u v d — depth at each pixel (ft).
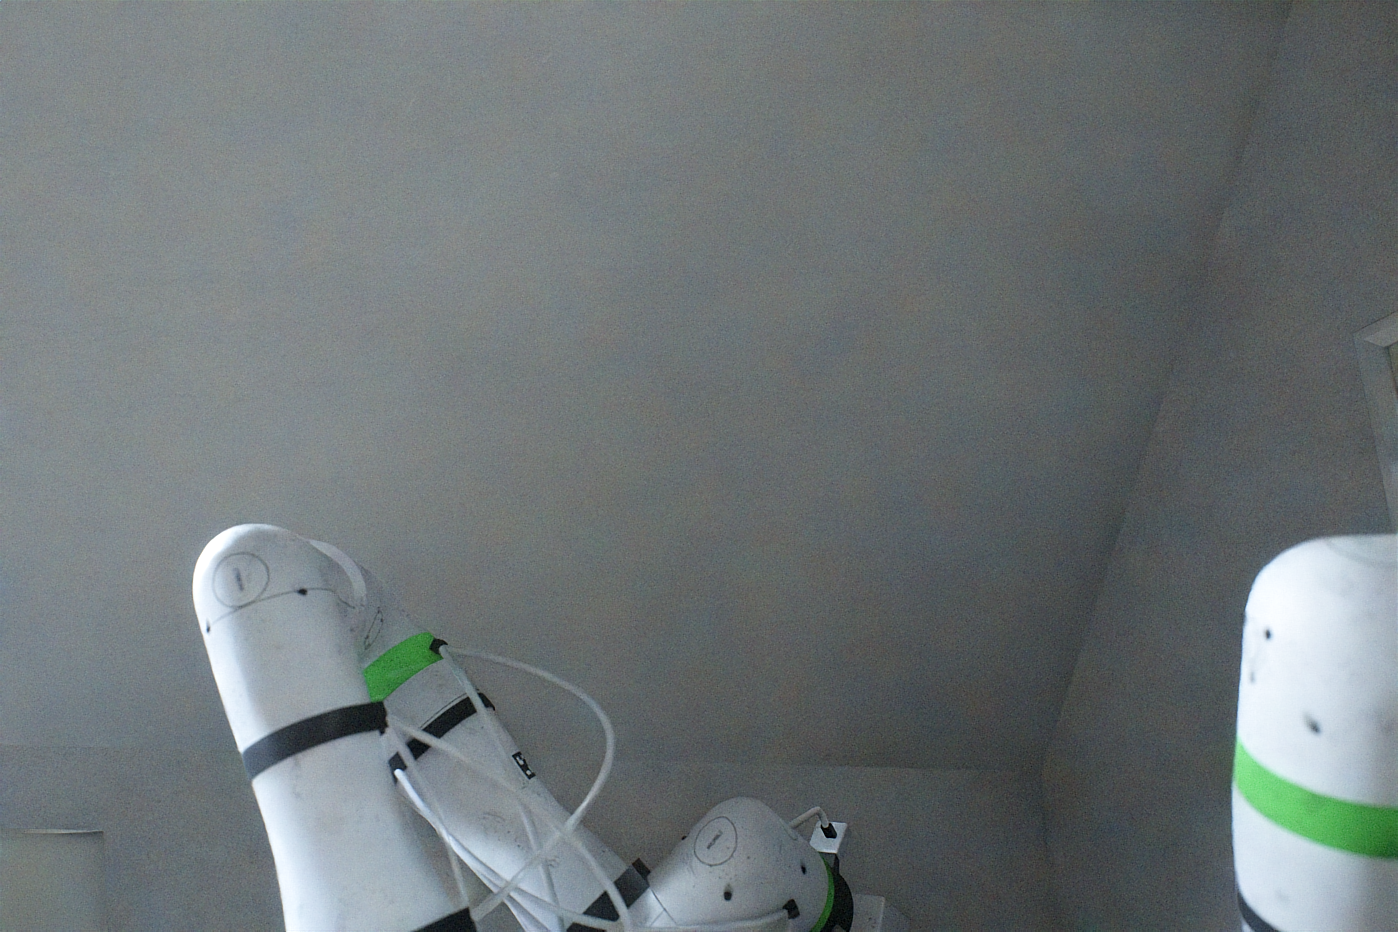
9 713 4.451
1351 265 3.951
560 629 4.793
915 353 4.625
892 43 4.129
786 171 4.233
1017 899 5.395
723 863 2.971
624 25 3.926
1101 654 5.221
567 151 4.050
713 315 4.393
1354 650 1.835
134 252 3.896
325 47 3.769
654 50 3.977
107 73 3.673
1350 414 3.893
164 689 4.541
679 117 4.081
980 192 4.415
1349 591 1.861
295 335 4.109
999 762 5.563
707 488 4.674
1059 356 4.761
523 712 4.914
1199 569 4.598
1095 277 4.653
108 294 3.931
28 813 4.443
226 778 4.668
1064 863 5.360
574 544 4.653
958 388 4.725
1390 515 3.595
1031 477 4.965
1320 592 1.888
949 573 5.074
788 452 4.684
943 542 5.005
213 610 2.643
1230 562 4.419
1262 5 4.349
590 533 4.648
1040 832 5.536
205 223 3.905
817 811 3.507
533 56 3.906
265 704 2.553
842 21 4.065
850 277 4.444
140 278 3.931
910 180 4.341
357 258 4.049
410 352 4.216
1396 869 1.899
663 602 4.841
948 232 4.452
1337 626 1.854
